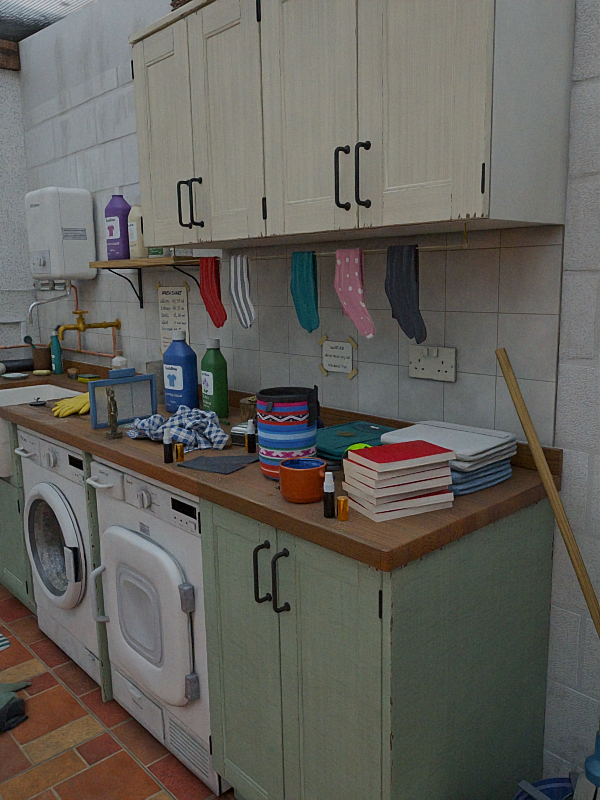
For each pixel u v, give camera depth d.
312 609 1.353
